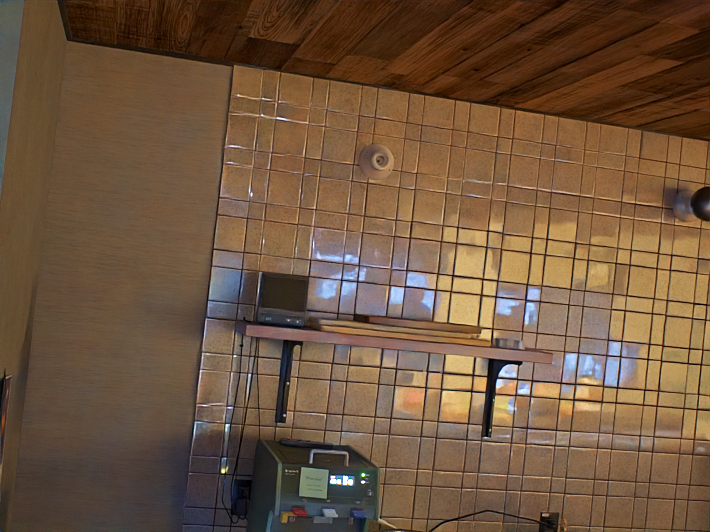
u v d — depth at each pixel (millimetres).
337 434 3135
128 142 2986
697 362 3463
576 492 3343
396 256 3188
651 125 3337
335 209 3138
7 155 1874
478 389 3256
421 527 3204
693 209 3315
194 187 3035
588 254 3361
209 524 3032
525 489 3296
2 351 2172
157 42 2902
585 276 3356
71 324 2941
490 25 2362
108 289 2969
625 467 3390
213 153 3050
